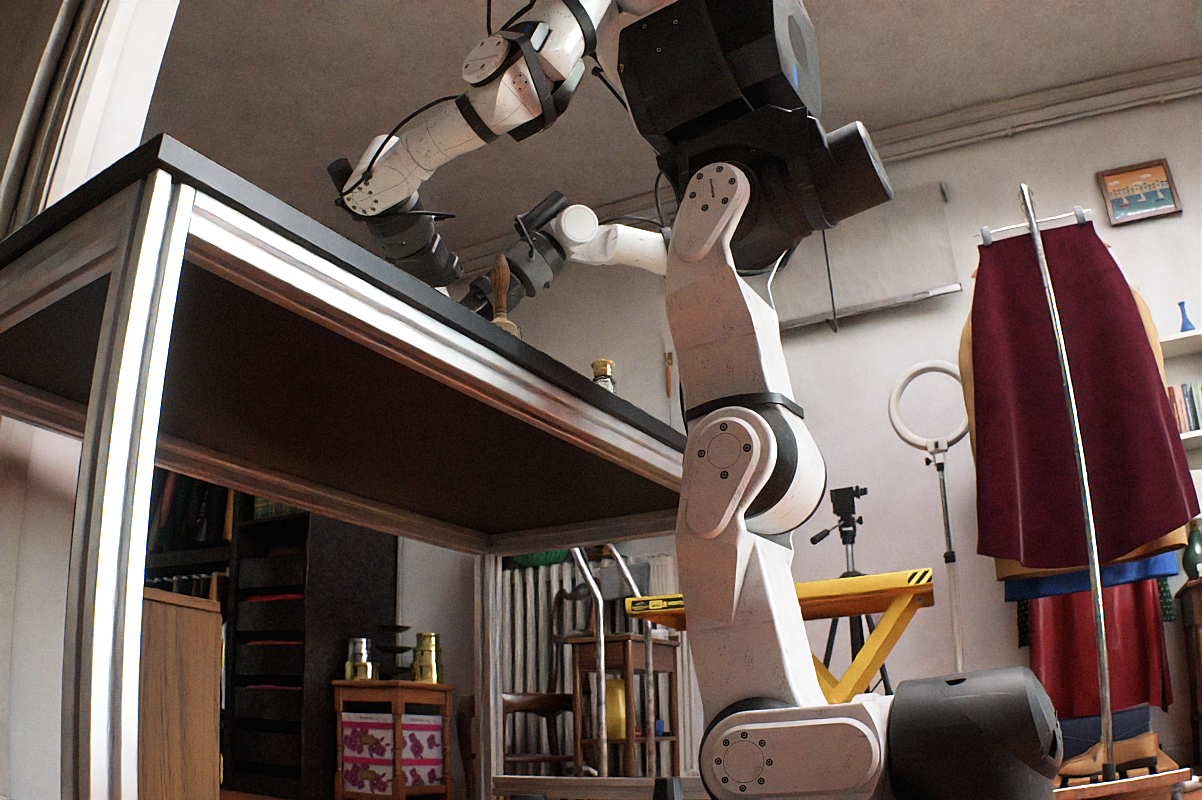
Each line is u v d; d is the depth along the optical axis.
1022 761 0.858
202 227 0.788
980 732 0.878
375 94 3.491
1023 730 0.864
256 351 1.141
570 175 4.084
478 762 2.003
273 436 1.463
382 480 1.714
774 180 1.216
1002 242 2.386
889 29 3.154
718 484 1.088
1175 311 2.992
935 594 3.169
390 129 3.713
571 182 4.137
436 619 4.168
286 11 3.007
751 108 1.288
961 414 3.311
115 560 0.661
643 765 3.345
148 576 4.700
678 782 1.281
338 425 1.415
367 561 4.187
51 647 1.295
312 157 3.866
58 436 1.392
